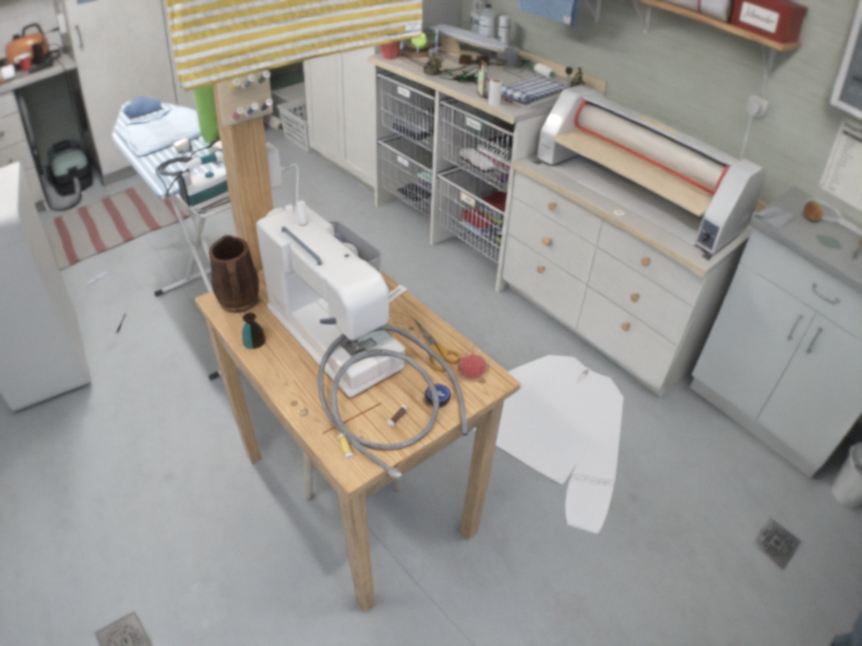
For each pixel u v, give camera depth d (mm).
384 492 2021
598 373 2471
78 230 3222
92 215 3347
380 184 3344
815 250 1673
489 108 2334
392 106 3086
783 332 1877
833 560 1752
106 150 3463
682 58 2175
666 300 2084
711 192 1909
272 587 1731
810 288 1729
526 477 2078
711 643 1575
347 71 3114
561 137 2244
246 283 1535
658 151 2046
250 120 1467
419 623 1664
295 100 4060
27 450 2045
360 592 1583
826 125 1807
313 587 1741
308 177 3689
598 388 2399
